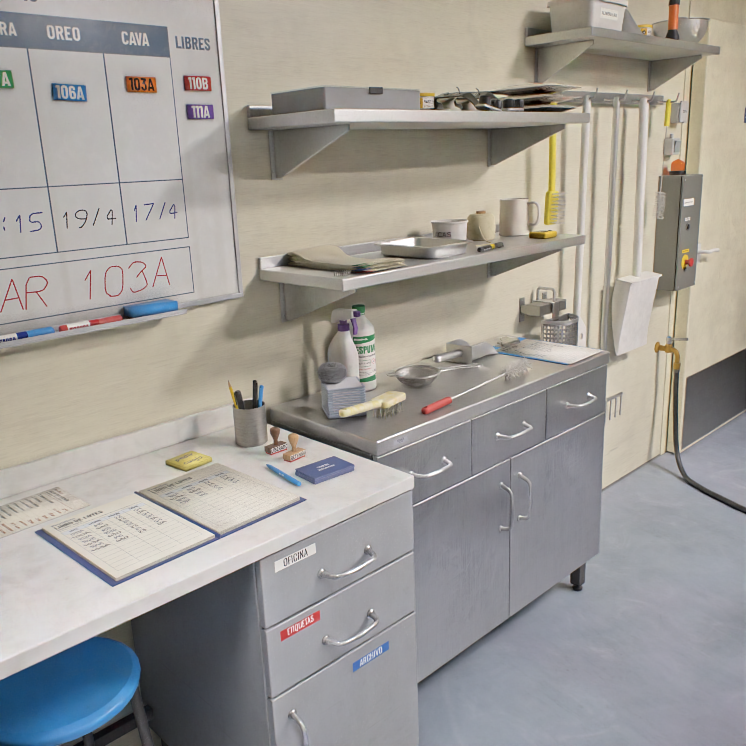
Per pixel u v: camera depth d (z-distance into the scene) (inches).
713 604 105.75
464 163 99.89
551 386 92.34
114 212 67.38
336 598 62.02
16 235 61.98
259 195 78.49
